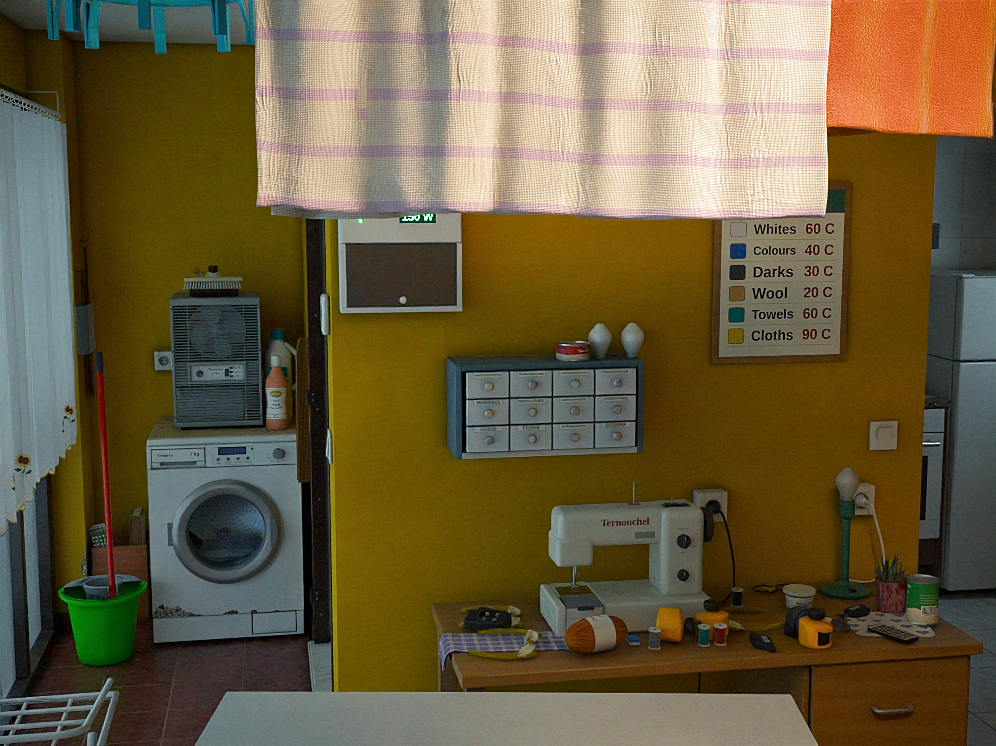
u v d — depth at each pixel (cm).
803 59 120.9
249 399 562.6
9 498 381.9
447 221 317.0
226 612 524.9
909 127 152.1
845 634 309.6
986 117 153.8
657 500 321.8
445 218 316.8
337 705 230.7
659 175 119.2
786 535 353.7
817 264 343.5
